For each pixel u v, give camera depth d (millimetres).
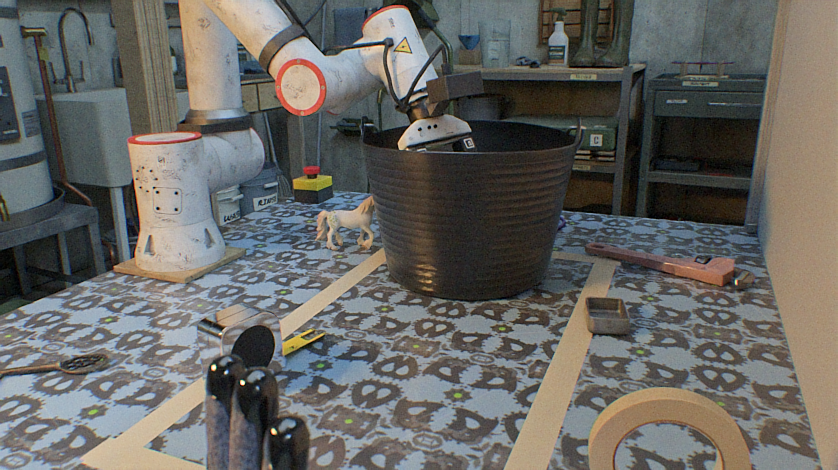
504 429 625
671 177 2686
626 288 961
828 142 679
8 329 866
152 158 996
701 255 1010
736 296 924
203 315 897
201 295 967
